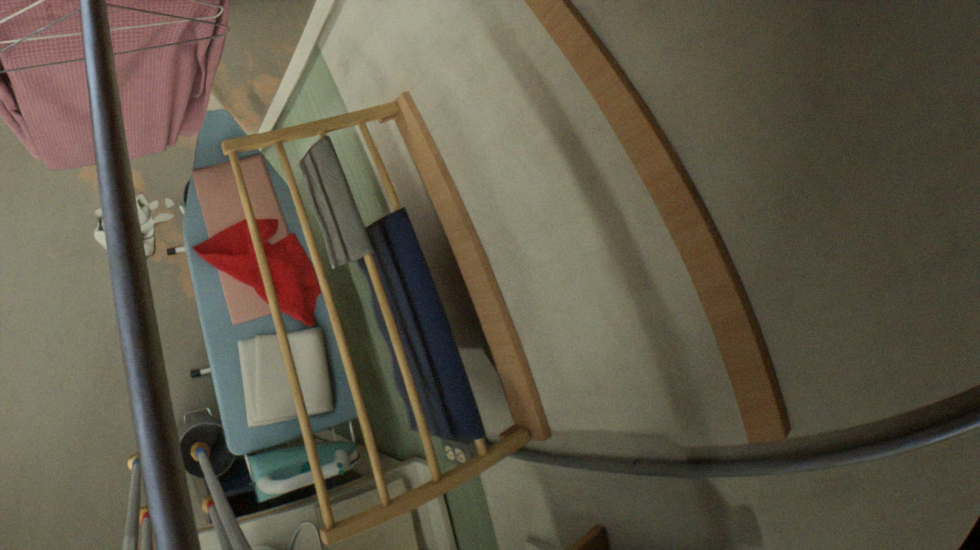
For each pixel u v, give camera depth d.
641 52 0.346
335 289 1.208
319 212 0.813
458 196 0.681
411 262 0.644
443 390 0.506
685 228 0.258
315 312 0.965
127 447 1.285
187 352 1.551
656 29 0.326
